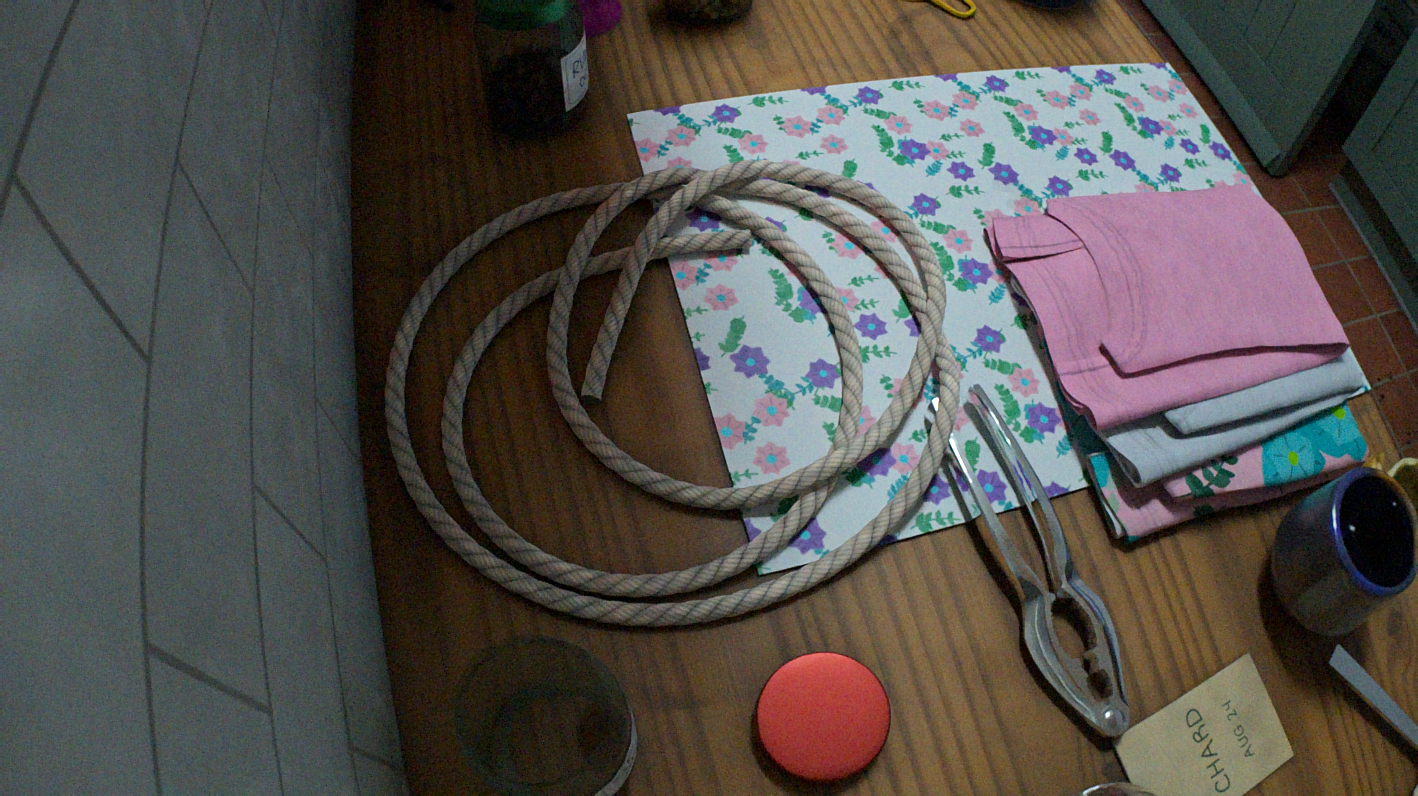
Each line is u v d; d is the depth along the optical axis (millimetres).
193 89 259
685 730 382
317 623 304
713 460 447
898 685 394
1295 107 1672
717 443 451
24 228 146
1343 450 436
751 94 572
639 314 486
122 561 170
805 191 516
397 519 425
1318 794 358
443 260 490
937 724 385
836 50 599
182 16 249
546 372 467
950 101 575
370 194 524
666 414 458
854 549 414
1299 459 431
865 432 438
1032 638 396
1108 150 563
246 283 300
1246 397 429
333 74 508
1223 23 1834
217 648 211
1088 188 544
